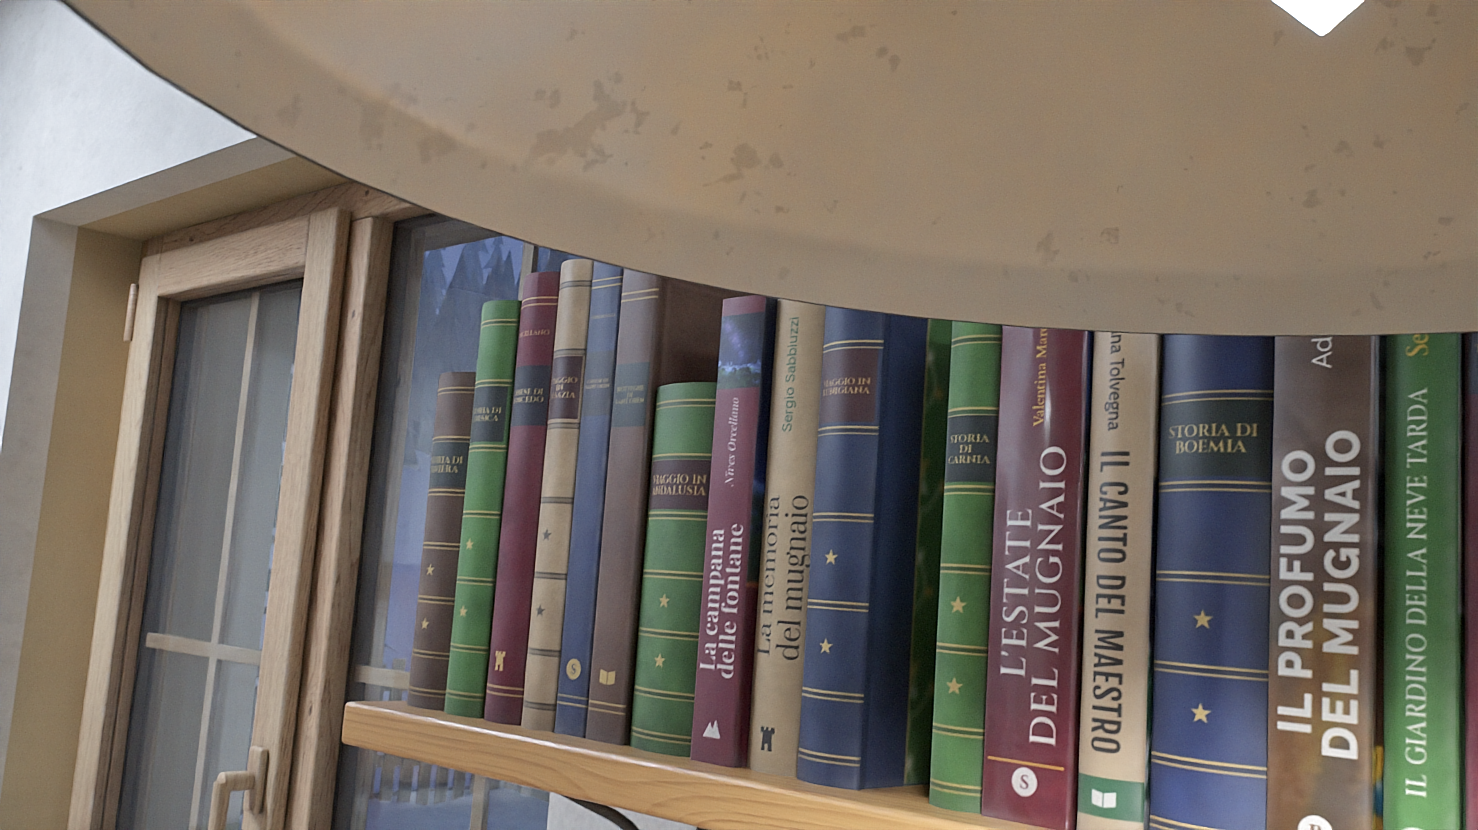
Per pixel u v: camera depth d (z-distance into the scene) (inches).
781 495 24.52
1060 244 13.72
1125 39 12.42
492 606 29.95
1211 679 18.59
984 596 21.37
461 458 31.41
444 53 10.37
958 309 13.88
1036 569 20.70
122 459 74.42
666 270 12.81
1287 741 17.77
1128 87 12.69
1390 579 17.38
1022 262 13.85
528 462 29.53
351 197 63.37
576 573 28.07
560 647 28.17
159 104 65.46
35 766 74.11
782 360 25.00
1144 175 13.20
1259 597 18.48
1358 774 17.13
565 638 28.02
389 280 62.30
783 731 23.81
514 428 30.00
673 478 26.35
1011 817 20.41
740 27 11.72
